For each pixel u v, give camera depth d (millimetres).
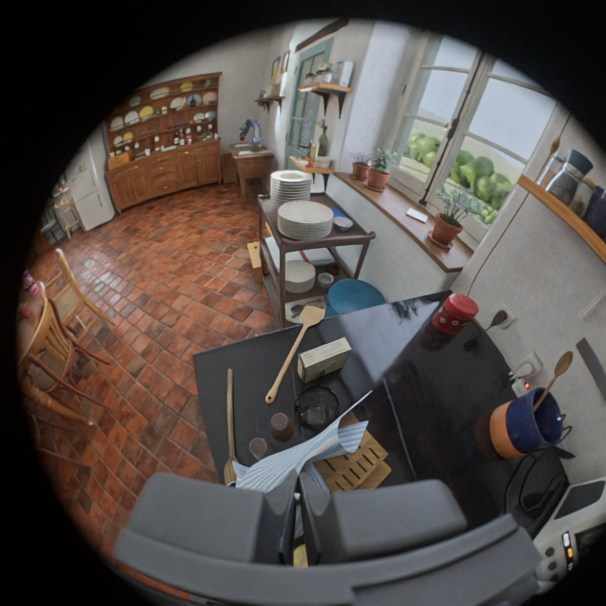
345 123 896
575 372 432
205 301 1597
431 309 724
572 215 236
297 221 838
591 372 371
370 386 525
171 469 917
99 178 1432
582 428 409
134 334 1292
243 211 2489
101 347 1143
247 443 399
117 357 1155
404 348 608
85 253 1627
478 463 453
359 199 1075
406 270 950
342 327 606
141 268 1662
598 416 353
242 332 1516
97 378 1015
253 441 324
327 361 454
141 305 1440
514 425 425
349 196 1147
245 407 439
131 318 1354
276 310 1523
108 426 888
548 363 521
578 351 415
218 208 2481
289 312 1514
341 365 525
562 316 446
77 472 603
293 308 1539
